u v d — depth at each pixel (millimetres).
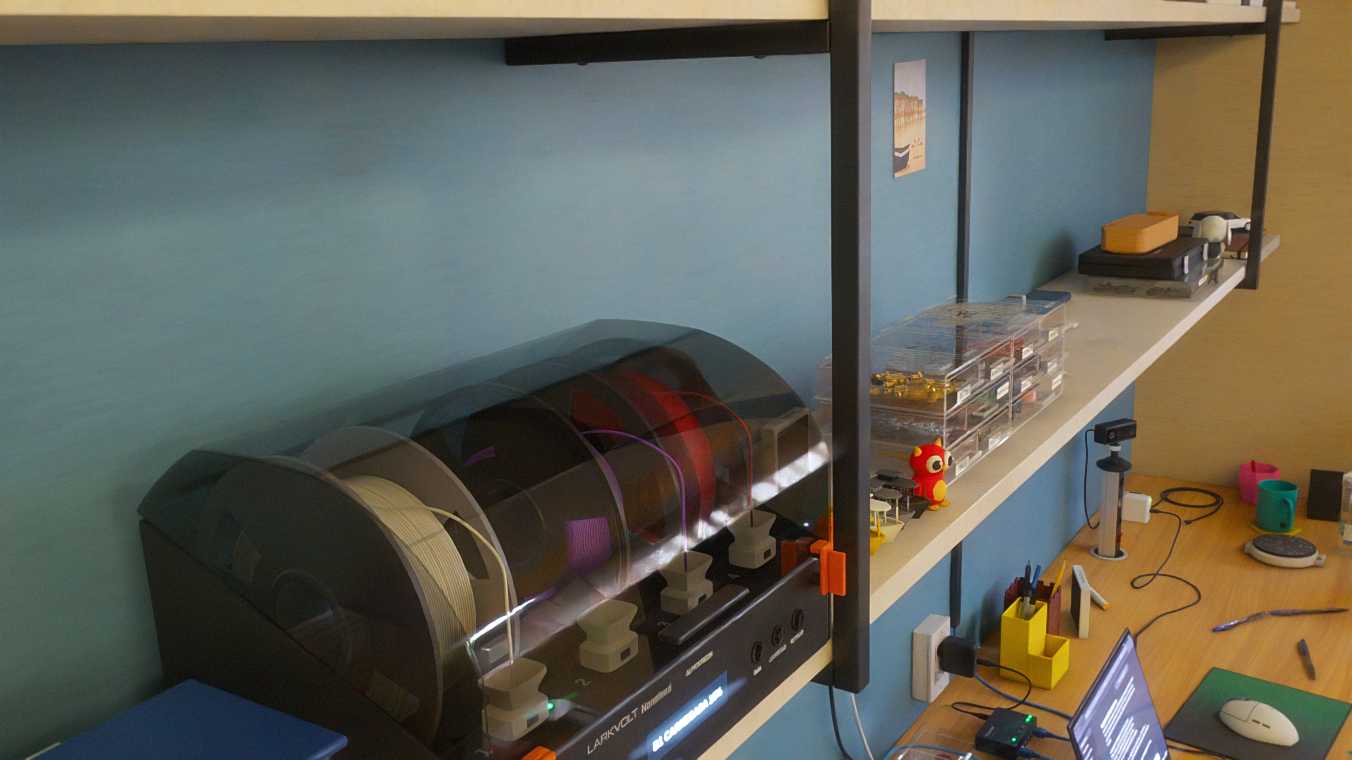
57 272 699
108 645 752
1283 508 2600
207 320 785
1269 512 2614
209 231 779
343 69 854
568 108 1063
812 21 832
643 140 1161
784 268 1423
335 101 851
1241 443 2874
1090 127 2409
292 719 579
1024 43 2030
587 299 1116
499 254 1010
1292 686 2009
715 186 1277
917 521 1155
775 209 1389
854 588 920
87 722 746
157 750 557
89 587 737
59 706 730
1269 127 2291
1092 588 2398
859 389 880
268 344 827
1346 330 2695
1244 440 2869
